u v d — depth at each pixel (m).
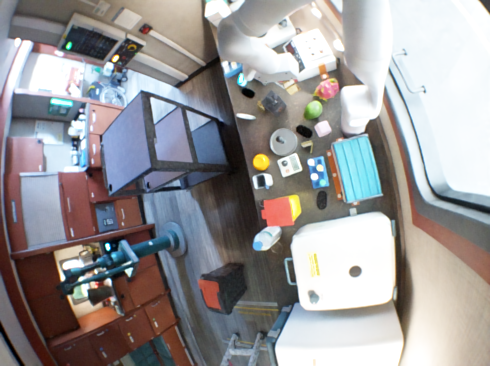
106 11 0.865
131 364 2.044
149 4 0.975
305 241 0.608
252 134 0.896
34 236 1.349
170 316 2.491
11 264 0.907
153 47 1.486
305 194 0.795
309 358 0.482
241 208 1.977
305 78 0.732
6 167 1.168
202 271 2.312
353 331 0.482
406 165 0.430
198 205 2.257
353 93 0.395
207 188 2.174
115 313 1.946
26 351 0.536
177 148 1.457
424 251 0.365
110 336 1.630
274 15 0.212
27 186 1.366
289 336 0.577
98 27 0.920
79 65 2.322
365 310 0.562
